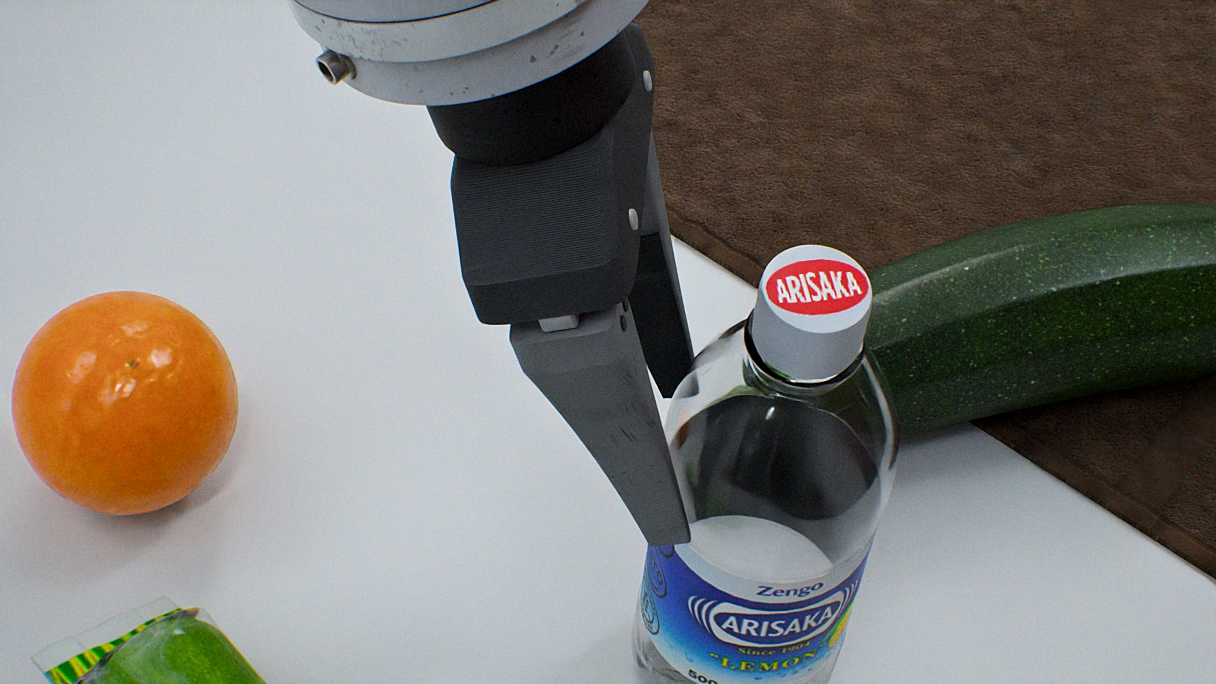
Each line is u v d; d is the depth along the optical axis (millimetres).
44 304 913
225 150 965
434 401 902
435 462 887
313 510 870
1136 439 915
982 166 989
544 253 621
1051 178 989
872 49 1023
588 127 623
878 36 1028
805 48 1020
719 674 779
